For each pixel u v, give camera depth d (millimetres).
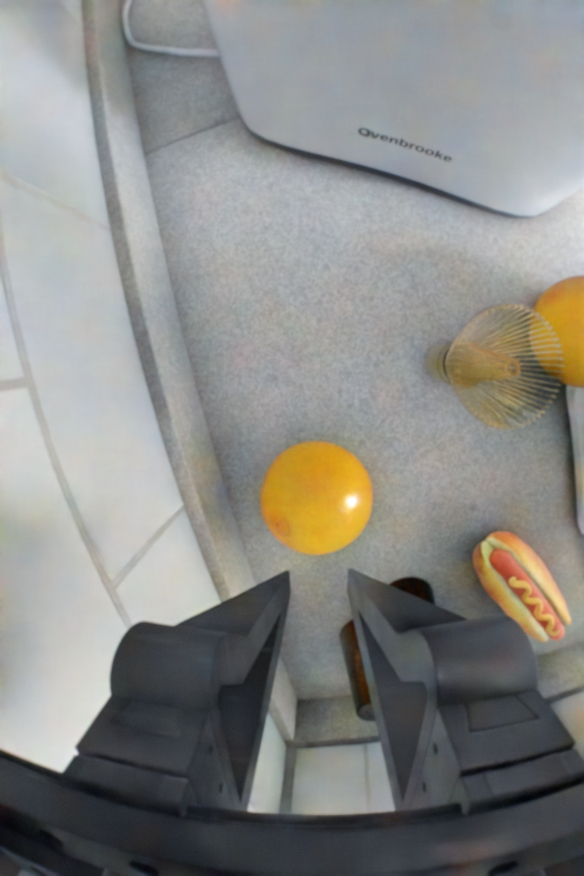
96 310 168
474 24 68
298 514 210
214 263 245
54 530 119
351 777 273
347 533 219
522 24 59
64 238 142
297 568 317
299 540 218
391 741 67
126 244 190
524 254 219
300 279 244
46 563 111
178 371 243
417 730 69
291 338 258
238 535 306
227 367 269
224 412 280
